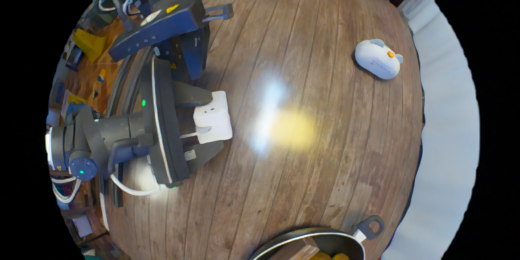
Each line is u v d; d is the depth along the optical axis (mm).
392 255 301
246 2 386
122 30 1153
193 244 355
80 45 631
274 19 382
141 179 363
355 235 288
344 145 367
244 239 356
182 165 158
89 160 112
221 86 373
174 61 208
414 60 380
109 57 1136
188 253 353
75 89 1130
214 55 377
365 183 362
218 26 382
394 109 371
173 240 355
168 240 355
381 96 373
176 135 160
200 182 363
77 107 748
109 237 1035
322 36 380
